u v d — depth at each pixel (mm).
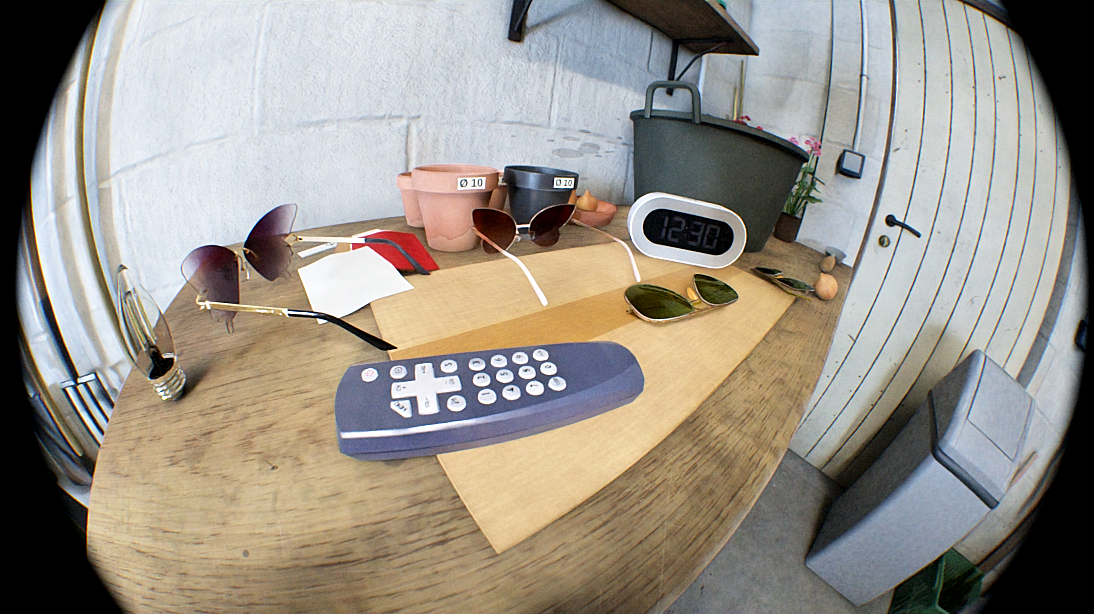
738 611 496
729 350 219
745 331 248
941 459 277
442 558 85
